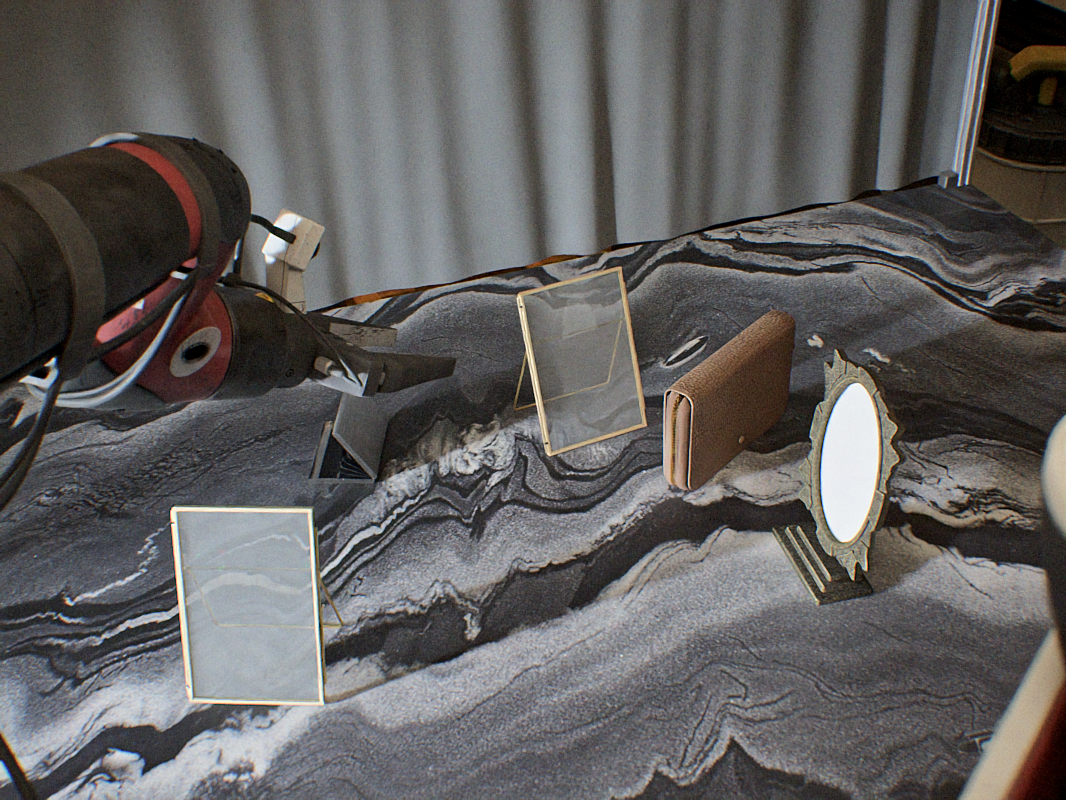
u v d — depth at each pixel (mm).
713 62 1550
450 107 1466
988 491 1232
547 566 1169
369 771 991
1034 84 2676
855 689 1040
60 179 651
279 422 1360
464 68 1448
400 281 1567
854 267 1578
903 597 1122
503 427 1340
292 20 1354
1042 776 278
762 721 1017
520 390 1392
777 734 1006
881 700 1030
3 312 569
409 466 1292
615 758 993
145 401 870
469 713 1034
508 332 1486
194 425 1360
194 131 1373
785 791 963
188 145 775
